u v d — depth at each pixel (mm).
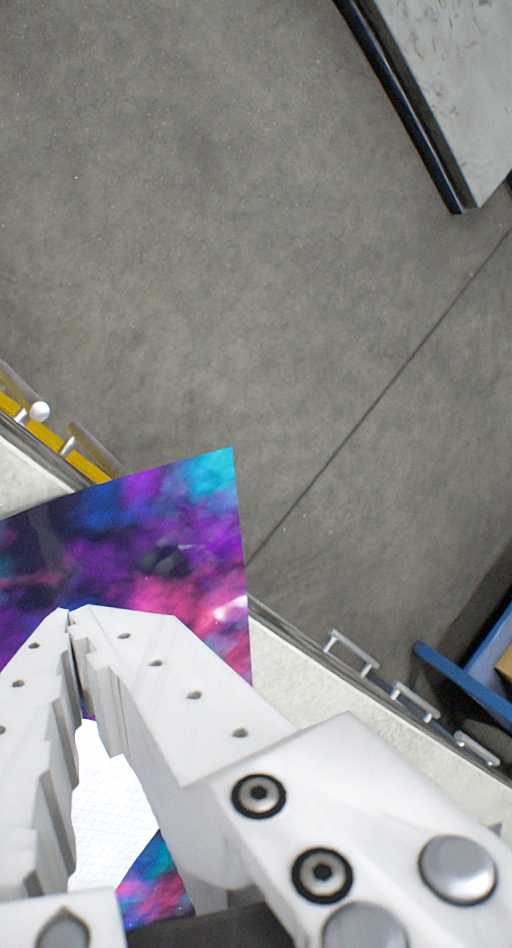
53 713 76
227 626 239
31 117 879
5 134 867
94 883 244
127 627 94
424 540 1761
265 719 71
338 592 1625
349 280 1320
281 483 1397
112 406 1118
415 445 1607
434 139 1252
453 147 1245
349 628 1701
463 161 1273
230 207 1116
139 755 80
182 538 215
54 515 183
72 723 91
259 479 1359
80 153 939
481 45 1197
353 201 1259
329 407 1403
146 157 1000
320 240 1247
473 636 2110
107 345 1076
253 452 1327
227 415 1261
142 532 205
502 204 1510
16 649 191
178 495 210
